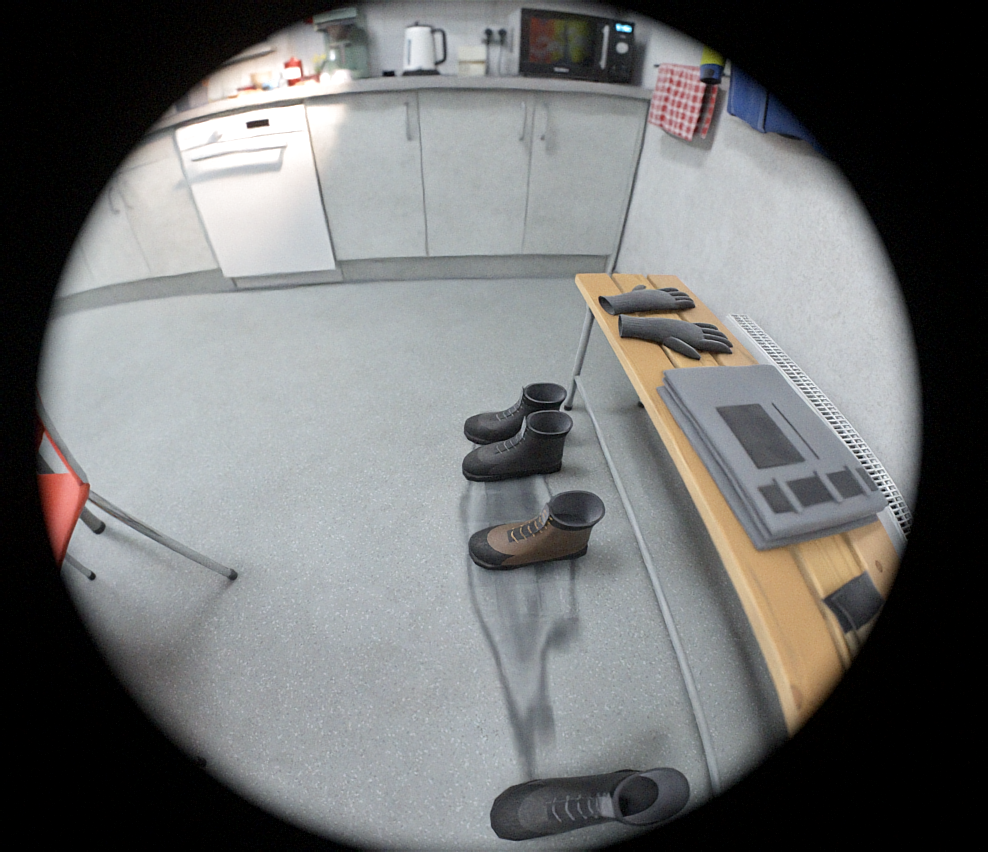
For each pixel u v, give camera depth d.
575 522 0.913
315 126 1.437
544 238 1.867
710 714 0.700
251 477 1.116
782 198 0.892
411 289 1.957
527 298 1.902
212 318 1.771
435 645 0.810
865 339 0.711
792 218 0.872
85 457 1.147
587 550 0.971
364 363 1.512
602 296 0.954
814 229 0.808
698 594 0.885
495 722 0.707
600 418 1.309
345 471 1.139
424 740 0.682
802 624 0.426
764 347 0.945
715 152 1.127
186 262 1.777
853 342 0.744
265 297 1.909
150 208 1.558
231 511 1.031
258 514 1.028
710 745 0.544
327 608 0.859
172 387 1.407
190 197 1.561
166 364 1.513
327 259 1.843
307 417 1.297
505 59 1.711
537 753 0.668
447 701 0.733
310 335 1.653
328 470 1.140
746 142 0.979
